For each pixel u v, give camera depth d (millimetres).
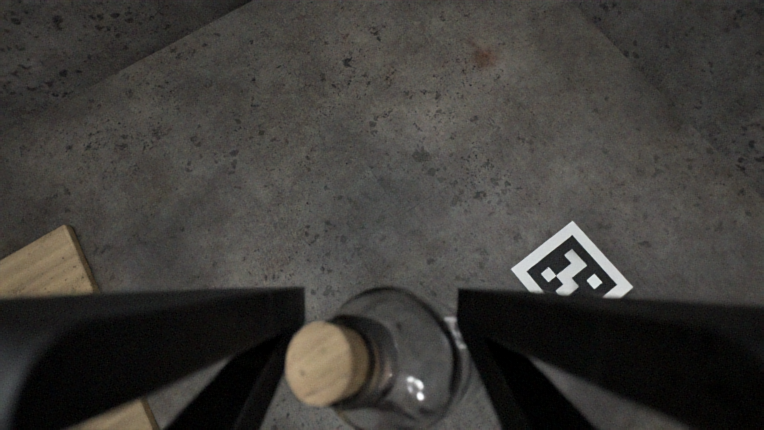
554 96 384
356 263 349
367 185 368
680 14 327
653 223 348
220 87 401
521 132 376
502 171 366
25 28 329
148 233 364
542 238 349
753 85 309
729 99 330
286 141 383
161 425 321
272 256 354
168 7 382
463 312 100
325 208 364
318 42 411
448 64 398
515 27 407
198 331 54
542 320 62
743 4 286
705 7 309
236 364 80
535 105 383
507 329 74
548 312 60
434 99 389
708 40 319
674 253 341
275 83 400
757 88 308
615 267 340
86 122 397
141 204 372
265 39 415
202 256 356
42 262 349
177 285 350
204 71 407
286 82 400
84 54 375
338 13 420
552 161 367
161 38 406
